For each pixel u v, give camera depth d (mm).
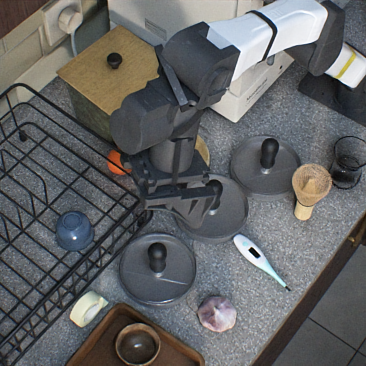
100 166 1314
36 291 1168
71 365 1078
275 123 1384
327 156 1344
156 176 949
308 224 1259
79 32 1412
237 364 1110
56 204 1264
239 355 1118
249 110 1400
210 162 1328
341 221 1265
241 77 1258
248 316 1157
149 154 972
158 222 1252
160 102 870
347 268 2183
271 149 1245
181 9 1236
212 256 1217
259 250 1213
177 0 1227
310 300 1755
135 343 1110
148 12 1304
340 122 1391
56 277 1184
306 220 1264
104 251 1215
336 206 1282
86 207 1263
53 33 1320
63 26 1308
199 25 903
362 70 1257
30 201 1266
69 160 1319
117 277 1189
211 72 865
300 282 1195
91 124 1327
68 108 1388
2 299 1157
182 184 1061
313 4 998
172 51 879
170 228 1246
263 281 1194
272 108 1405
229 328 1144
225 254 1220
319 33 1019
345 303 2116
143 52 1303
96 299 1110
